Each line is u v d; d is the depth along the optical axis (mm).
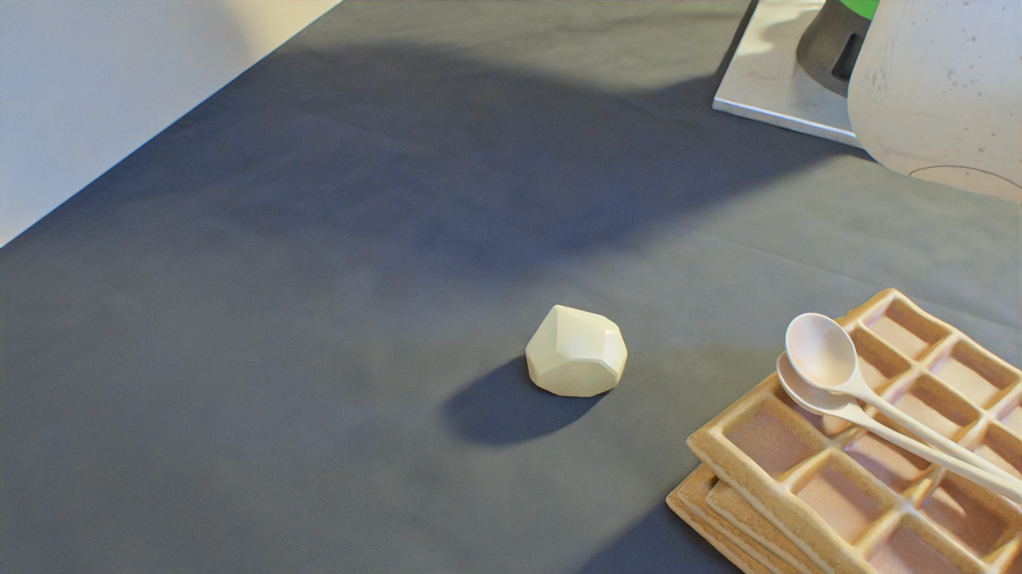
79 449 392
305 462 394
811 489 335
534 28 742
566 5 781
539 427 417
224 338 449
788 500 325
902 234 551
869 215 564
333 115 618
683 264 516
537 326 469
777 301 496
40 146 495
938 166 260
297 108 622
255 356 441
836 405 357
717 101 647
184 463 390
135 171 554
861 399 356
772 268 518
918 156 260
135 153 569
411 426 413
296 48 690
